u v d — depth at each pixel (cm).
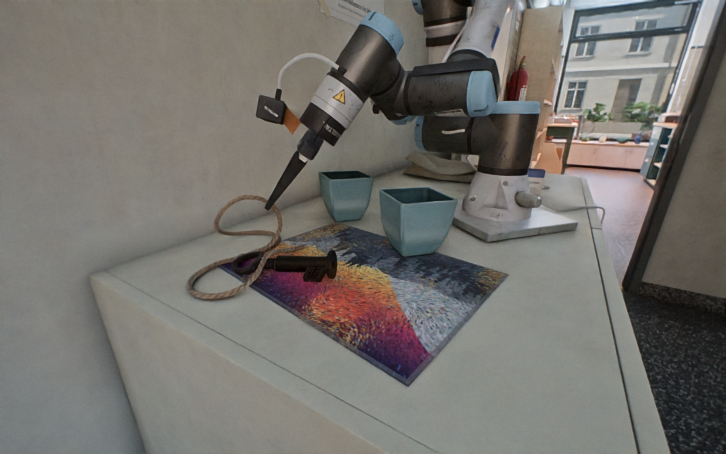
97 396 46.4
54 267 39.4
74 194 39.7
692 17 562.5
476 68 39.9
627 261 247.2
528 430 21.9
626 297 199.2
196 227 54.6
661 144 474.1
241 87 56.9
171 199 50.1
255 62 58.4
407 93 45.5
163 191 48.8
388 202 46.2
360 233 56.6
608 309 36.1
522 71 277.1
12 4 32.5
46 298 39.3
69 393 43.3
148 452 53.5
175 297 37.4
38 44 34.6
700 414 122.2
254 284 39.9
